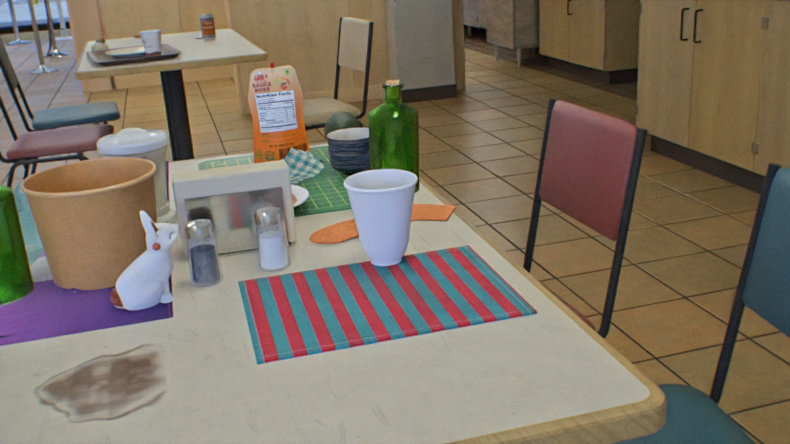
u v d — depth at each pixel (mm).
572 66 6748
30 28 12473
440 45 5985
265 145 1672
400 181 1152
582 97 5854
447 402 804
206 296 1082
